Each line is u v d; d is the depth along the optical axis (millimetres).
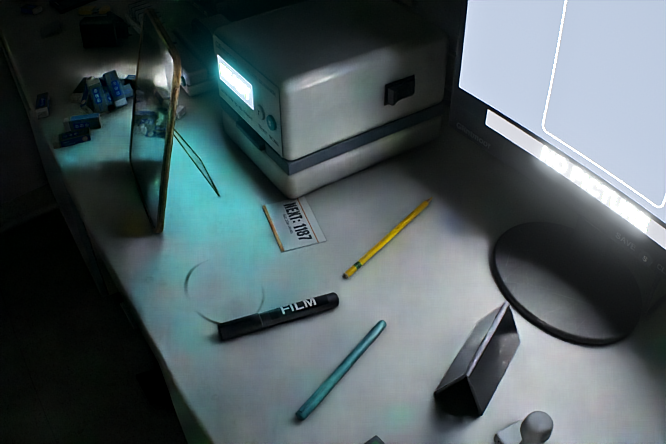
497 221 810
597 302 691
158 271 755
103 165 902
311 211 825
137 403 1631
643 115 539
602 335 664
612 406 610
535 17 595
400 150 887
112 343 1771
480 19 656
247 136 849
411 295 726
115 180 877
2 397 1620
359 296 726
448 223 809
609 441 580
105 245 786
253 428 607
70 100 1034
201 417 616
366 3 869
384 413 619
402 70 799
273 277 748
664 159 539
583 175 634
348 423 611
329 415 618
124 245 786
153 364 1723
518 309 706
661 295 714
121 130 963
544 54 607
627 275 724
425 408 621
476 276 745
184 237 795
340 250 777
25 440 1527
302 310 696
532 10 594
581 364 651
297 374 653
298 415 610
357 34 800
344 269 756
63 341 1771
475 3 651
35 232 2098
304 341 683
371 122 823
